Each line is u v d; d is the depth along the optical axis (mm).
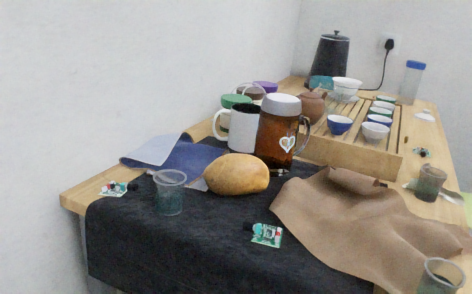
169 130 870
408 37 1482
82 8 542
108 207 557
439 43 1439
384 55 1548
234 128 795
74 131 598
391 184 749
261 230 541
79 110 596
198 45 890
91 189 611
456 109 1499
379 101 1026
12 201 518
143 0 665
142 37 691
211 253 488
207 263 485
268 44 1356
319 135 799
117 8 611
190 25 834
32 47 482
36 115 520
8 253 530
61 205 594
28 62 483
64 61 541
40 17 478
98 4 570
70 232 652
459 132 1525
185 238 508
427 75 1503
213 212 577
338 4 1552
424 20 1432
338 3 1551
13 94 475
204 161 727
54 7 495
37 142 535
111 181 625
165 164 699
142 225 528
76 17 537
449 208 680
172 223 537
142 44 697
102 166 685
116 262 562
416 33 1464
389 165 748
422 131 1114
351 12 1542
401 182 763
